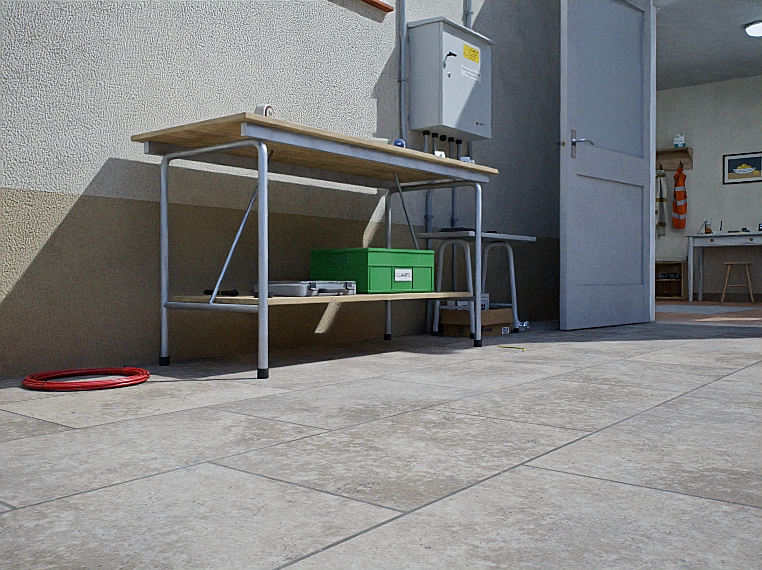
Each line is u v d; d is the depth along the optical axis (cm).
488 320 352.0
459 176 291.1
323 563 75.4
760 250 816.2
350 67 325.3
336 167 291.7
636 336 355.9
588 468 112.5
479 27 412.1
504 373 221.4
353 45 326.8
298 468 112.4
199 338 261.5
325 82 312.5
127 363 238.9
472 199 407.3
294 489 101.4
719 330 395.1
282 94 292.8
